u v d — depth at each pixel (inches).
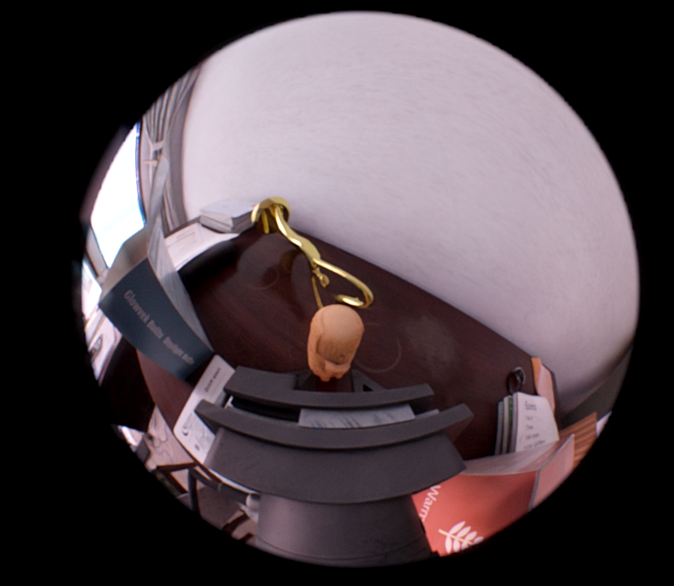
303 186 13.12
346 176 11.26
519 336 11.87
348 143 9.30
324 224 14.90
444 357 8.99
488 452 3.82
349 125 8.15
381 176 10.32
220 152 12.68
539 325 9.83
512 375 8.64
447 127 5.84
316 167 11.49
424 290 13.56
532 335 10.82
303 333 7.94
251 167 13.35
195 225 11.62
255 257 10.89
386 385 7.03
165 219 25.45
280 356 6.66
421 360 8.51
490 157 5.78
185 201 29.22
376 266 14.11
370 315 10.04
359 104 6.56
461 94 3.15
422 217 11.04
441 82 2.96
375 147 8.93
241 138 10.61
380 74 3.84
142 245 2.06
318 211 14.27
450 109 4.63
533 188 5.01
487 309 12.55
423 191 9.81
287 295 9.35
